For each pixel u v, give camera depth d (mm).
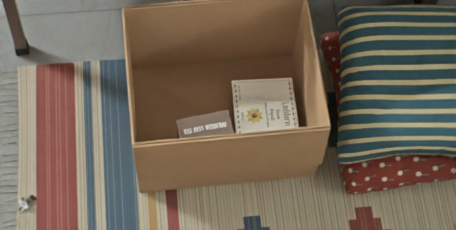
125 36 1570
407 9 1692
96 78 1780
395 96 1623
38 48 1812
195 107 1751
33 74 1783
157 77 1779
